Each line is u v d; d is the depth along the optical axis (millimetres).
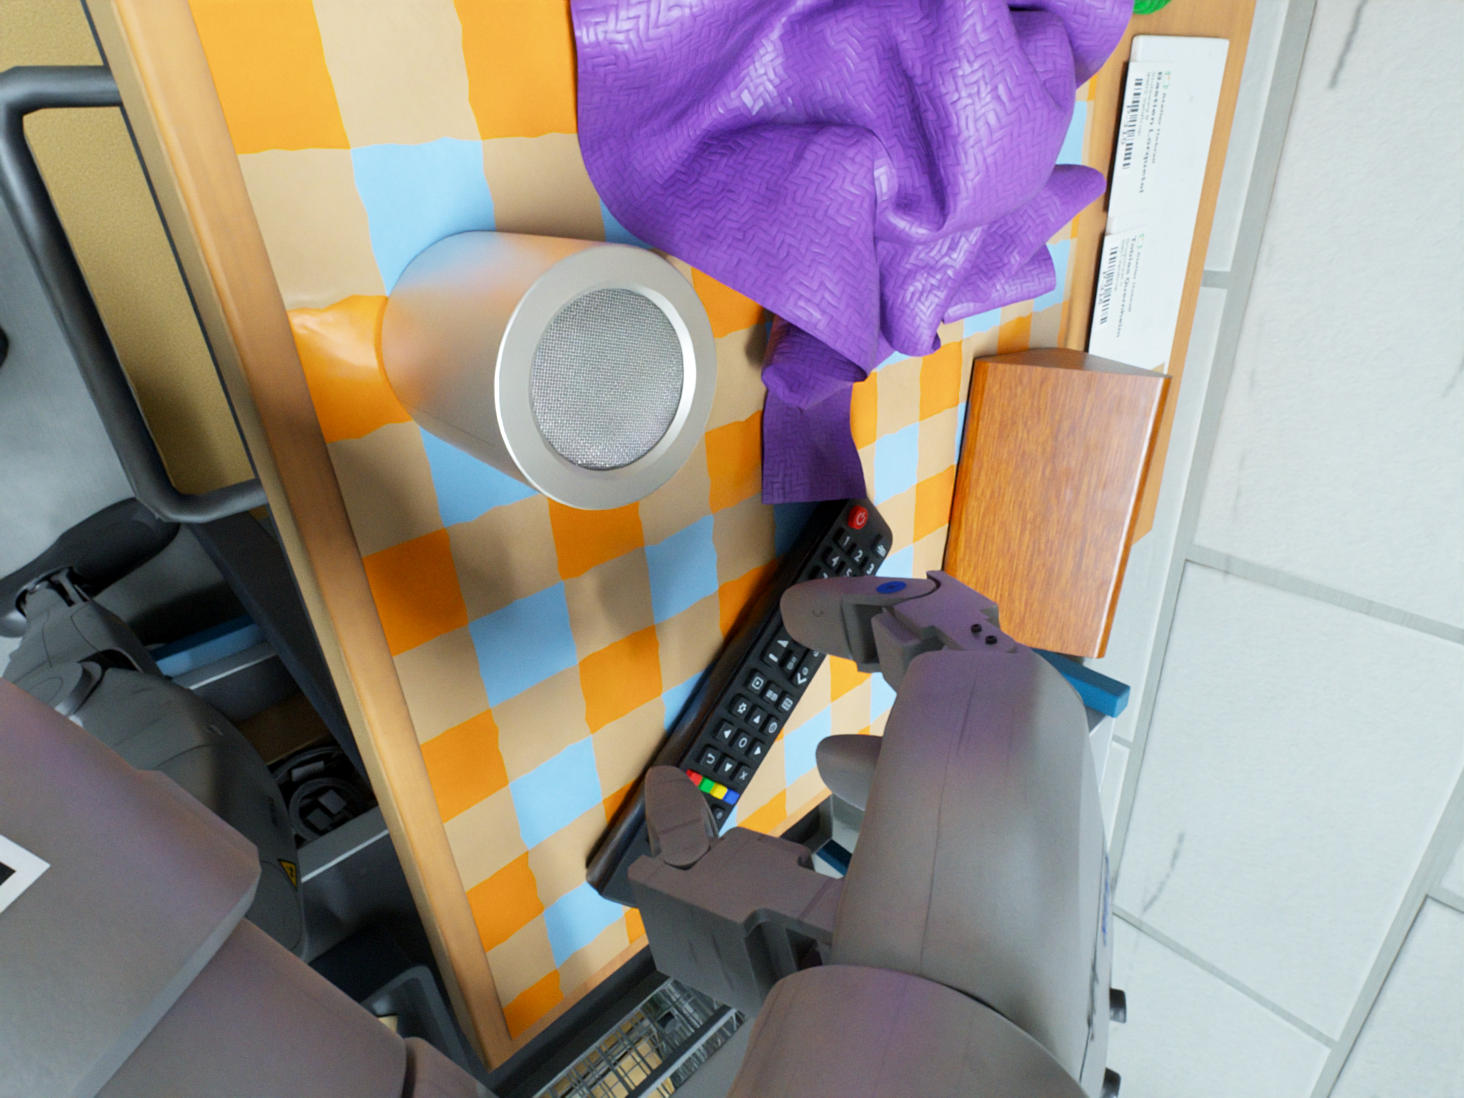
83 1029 70
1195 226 544
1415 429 534
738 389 292
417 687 239
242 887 89
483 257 179
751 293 221
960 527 418
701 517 299
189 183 168
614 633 286
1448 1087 671
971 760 144
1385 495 560
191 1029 80
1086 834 149
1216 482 641
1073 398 380
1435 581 556
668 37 180
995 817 134
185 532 952
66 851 76
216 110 167
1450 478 530
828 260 220
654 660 303
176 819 89
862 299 227
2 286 782
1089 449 386
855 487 323
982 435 399
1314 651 630
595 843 313
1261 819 713
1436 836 613
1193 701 721
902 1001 110
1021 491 402
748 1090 106
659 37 179
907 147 238
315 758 966
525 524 247
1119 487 388
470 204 207
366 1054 93
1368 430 554
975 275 296
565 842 301
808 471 312
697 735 306
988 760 142
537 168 216
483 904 282
